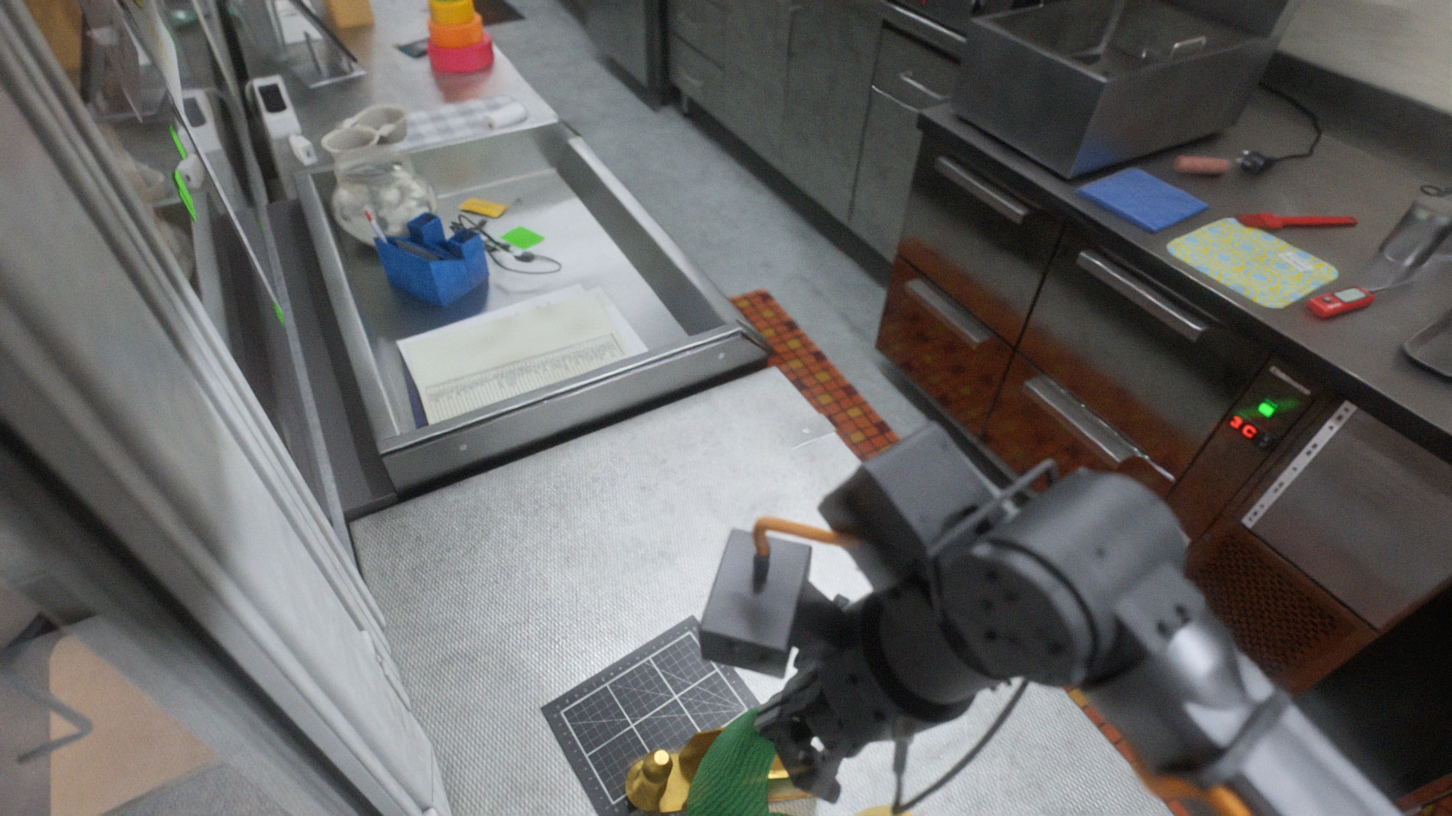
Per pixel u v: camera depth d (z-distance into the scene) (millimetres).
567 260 1318
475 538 875
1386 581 1154
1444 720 1531
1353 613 1219
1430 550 1088
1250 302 1198
